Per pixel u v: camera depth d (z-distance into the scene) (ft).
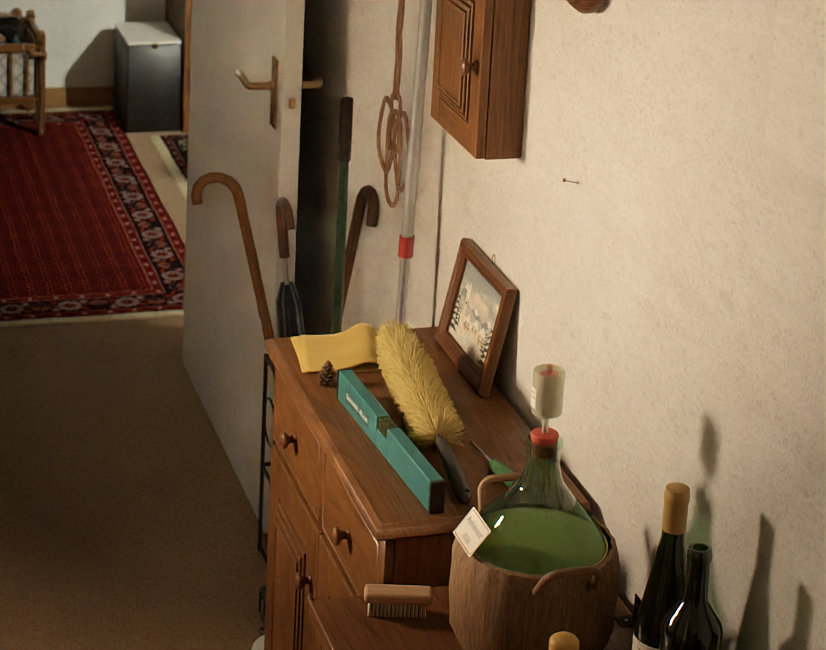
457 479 10.010
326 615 9.365
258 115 14.676
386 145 12.871
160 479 15.609
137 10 24.809
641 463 9.508
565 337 10.396
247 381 15.232
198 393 17.021
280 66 14.010
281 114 14.015
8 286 19.154
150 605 13.837
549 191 10.565
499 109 10.837
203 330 16.755
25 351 17.783
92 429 16.377
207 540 14.740
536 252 10.765
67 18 24.584
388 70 13.263
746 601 8.490
